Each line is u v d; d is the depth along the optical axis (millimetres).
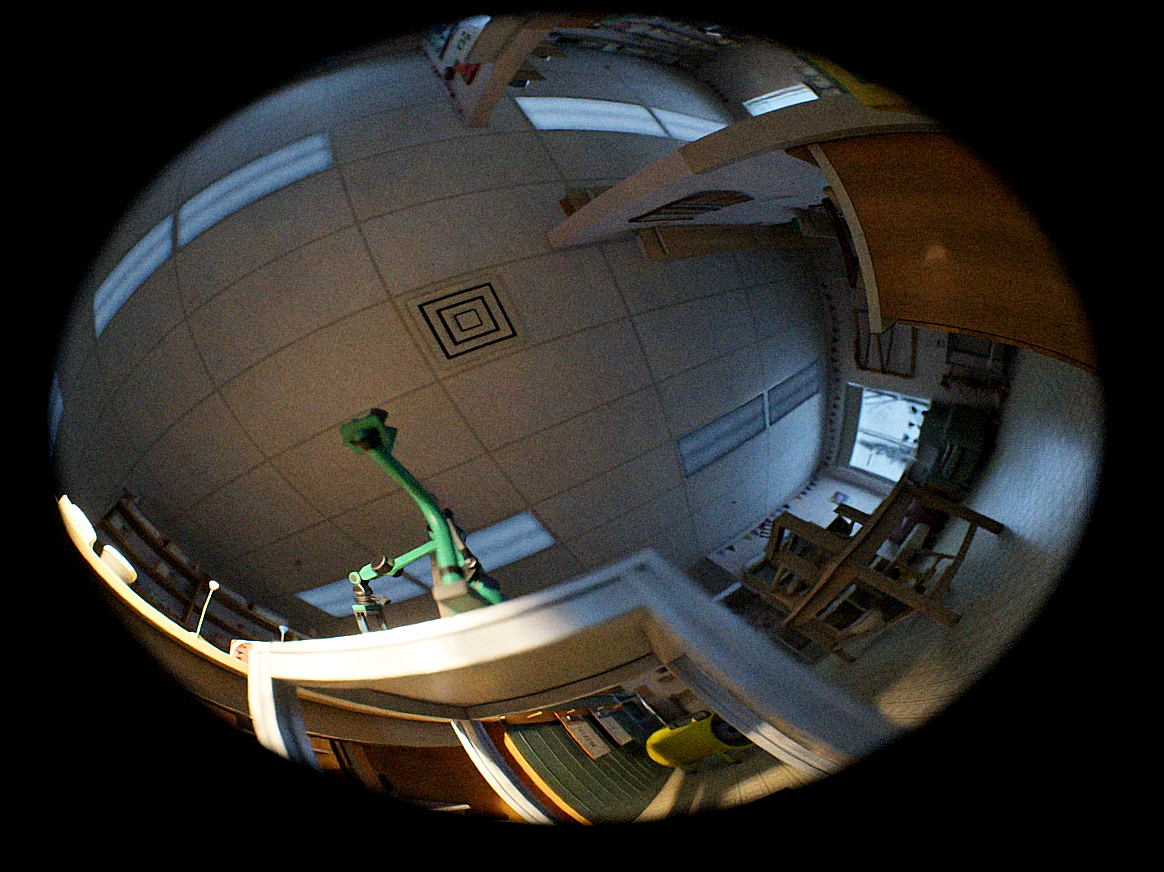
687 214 1134
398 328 1397
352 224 1047
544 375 1819
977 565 420
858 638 751
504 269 1496
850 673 613
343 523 1586
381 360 1418
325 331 1232
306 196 820
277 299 1037
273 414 1228
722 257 2018
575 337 1809
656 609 174
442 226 1260
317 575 1580
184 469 950
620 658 334
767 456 3194
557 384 1872
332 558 1607
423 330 1438
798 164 438
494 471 1907
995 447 1017
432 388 1584
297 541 1461
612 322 1865
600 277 1724
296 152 564
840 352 2948
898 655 397
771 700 71
